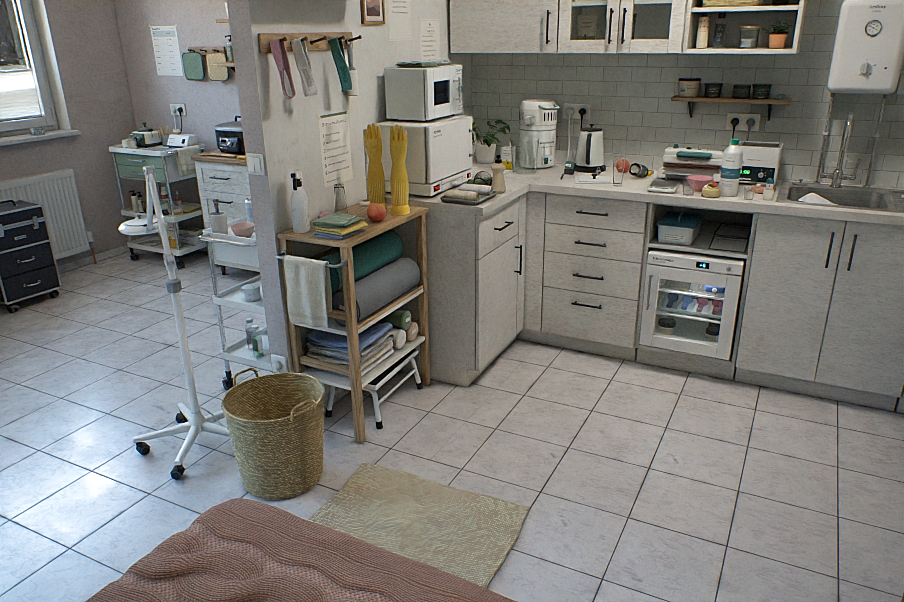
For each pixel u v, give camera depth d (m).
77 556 2.306
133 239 5.582
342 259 2.621
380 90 3.210
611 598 2.105
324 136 2.896
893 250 2.831
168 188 4.877
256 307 3.060
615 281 3.427
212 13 4.730
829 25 3.150
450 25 3.646
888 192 3.143
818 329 3.067
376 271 2.968
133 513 2.509
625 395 3.265
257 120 2.565
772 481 2.634
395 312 3.147
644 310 3.385
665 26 3.457
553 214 3.459
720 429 2.979
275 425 2.422
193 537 1.446
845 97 3.214
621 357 3.622
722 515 2.455
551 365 3.565
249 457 2.494
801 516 2.445
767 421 3.034
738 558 2.256
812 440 2.890
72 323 4.170
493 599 1.283
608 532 2.380
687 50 3.186
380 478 2.671
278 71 2.536
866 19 2.914
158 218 2.589
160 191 5.442
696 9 3.124
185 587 1.321
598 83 3.704
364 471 2.712
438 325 3.308
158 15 4.955
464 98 3.975
